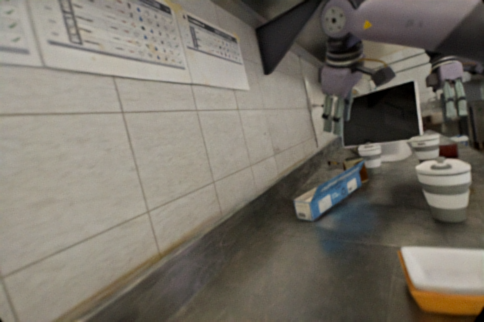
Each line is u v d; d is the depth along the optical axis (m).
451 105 0.614
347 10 0.315
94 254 0.325
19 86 0.283
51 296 0.279
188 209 0.485
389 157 1.072
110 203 0.354
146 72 0.441
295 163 1.073
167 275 0.376
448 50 0.257
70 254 0.301
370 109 1.108
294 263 0.446
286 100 1.097
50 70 0.313
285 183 0.843
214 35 0.660
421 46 0.277
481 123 3.695
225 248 0.508
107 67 0.377
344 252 0.444
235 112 0.698
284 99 1.076
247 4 0.769
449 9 0.238
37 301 0.268
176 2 0.548
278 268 0.441
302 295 0.356
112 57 0.387
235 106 0.703
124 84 0.403
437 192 0.463
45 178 0.291
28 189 0.276
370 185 0.801
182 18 0.554
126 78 0.408
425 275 0.314
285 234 0.578
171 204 0.450
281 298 0.360
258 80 0.869
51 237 0.288
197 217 0.503
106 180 0.354
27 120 0.285
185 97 0.527
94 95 0.357
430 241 0.417
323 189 0.622
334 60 0.382
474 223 0.441
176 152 0.481
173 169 0.467
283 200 0.806
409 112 0.976
